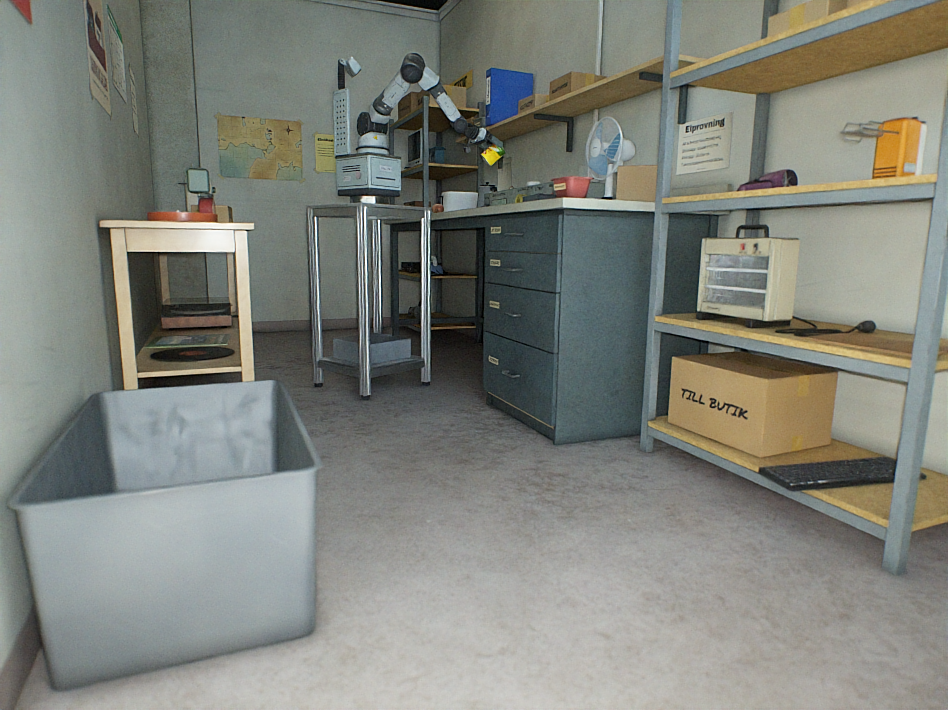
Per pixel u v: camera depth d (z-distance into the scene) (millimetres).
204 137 4605
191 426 1707
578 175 3343
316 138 4917
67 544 961
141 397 1648
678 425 2128
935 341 1309
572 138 3367
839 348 1499
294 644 1135
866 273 1891
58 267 1417
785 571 1414
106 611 1005
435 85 2725
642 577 1382
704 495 1842
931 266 1291
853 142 1904
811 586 1352
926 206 1718
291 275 5021
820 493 1570
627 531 1604
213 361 2247
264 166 4801
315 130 4906
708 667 1088
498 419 2613
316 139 4918
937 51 1667
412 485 1890
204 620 1073
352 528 1600
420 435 2382
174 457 1700
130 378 2029
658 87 2684
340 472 1988
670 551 1502
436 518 1666
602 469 2046
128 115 2849
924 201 1723
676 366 2119
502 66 4115
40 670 1054
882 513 1450
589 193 2967
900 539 1384
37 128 1308
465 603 1273
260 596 1104
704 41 2447
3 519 975
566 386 2255
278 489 1077
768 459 1812
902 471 1372
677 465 2092
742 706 995
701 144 2493
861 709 990
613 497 1820
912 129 1545
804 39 1534
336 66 4886
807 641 1162
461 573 1389
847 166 1927
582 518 1677
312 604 1154
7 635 958
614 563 1442
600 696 1015
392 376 3422
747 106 2271
